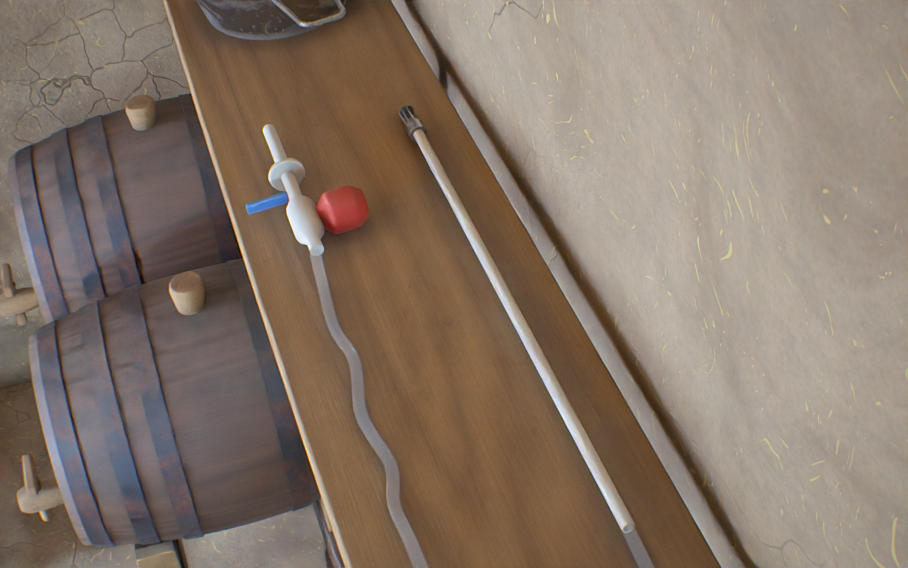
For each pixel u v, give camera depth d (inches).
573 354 41.02
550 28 40.43
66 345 71.18
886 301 24.92
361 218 45.32
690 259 34.19
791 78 26.42
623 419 38.91
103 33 93.13
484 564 35.40
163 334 70.57
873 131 23.85
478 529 36.29
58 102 95.42
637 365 40.48
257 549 96.58
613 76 36.26
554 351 41.16
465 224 45.15
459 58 52.08
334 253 45.24
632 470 37.46
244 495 71.66
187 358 69.89
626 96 35.70
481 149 52.36
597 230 41.02
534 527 36.21
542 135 44.10
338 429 39.34
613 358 42.66
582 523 36.20
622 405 39.32
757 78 27.90
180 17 57.65
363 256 45.03
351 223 45.27
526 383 40.24
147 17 93.47
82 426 68.92
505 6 44.38
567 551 35.54
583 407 39.37
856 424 27.32
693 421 36.88
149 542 73.58
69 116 96.45
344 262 44.86
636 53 34.20
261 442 70.33
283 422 70.38
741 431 33.62
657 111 33.84
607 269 41.03
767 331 30.63
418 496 37.28
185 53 55.39
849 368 27.06
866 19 23.07
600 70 37.13
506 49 45.58
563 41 39.57
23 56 92.17
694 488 38.10
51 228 82.02
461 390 40.20
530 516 36.51
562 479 37.40
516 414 39.34
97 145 83.76
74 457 68.85
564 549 35.59
